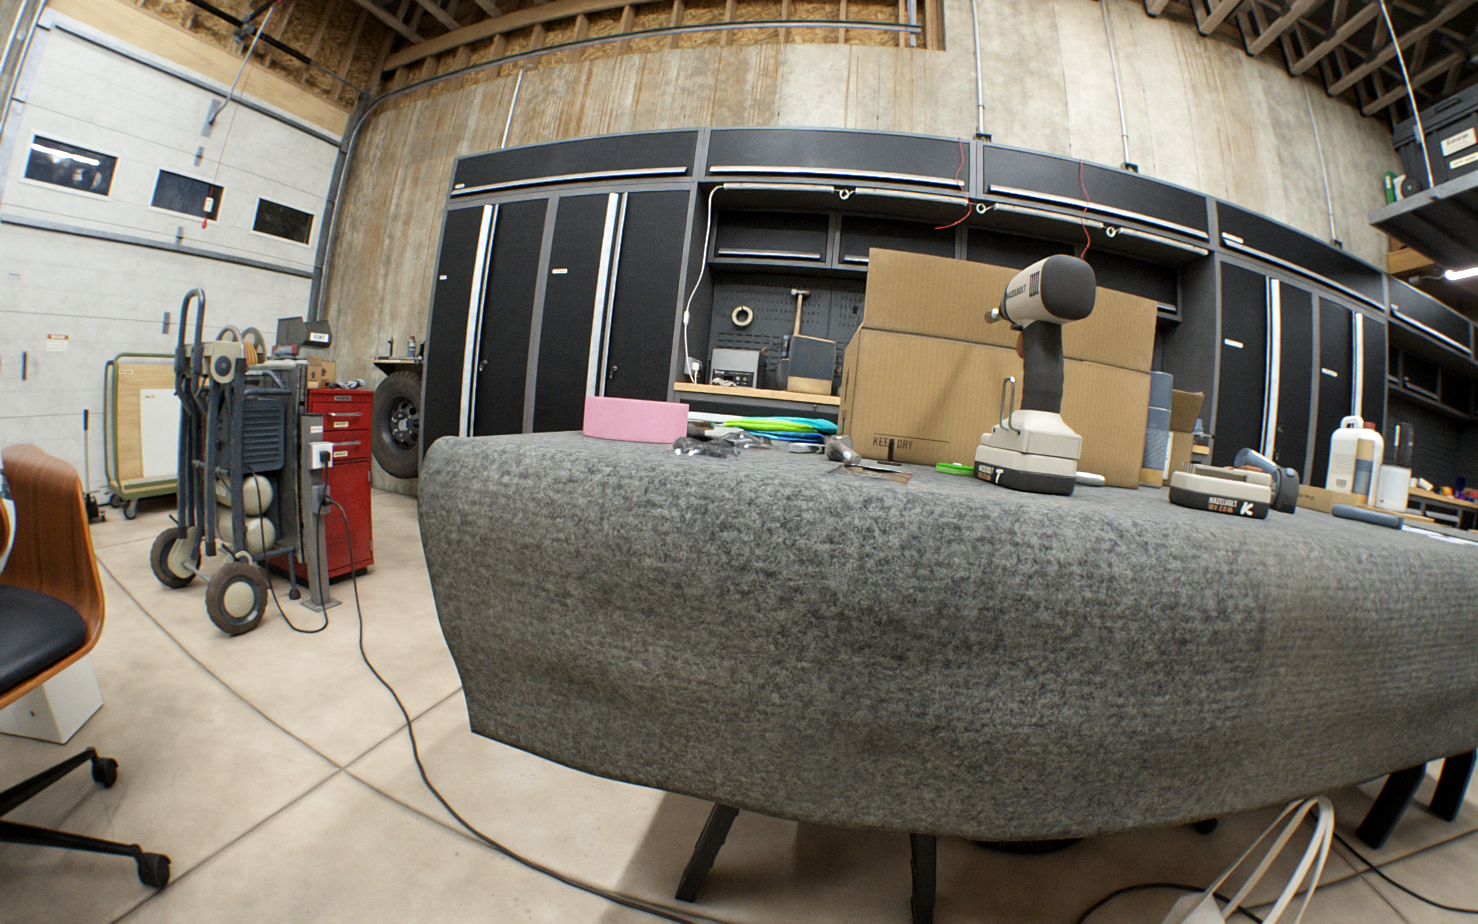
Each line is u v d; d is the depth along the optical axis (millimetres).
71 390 1445
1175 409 792
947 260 630
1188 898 476
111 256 1550
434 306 2668
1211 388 1980
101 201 1359
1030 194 2031
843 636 344
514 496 383
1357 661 257
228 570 1147
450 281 2634
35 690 394
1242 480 436
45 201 993
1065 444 449
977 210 2142
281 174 2736
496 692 412
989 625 325
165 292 2041
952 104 2596
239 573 1187
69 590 361
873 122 2698
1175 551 307
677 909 703
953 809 350
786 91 2767
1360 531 386
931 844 655
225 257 2451
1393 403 2016
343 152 3252
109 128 1224
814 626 347
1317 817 657
